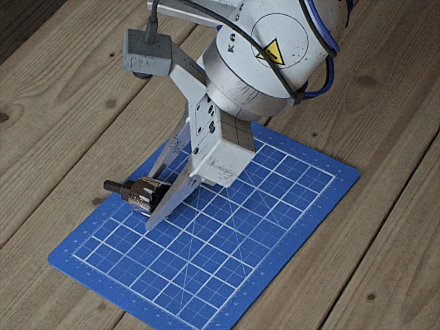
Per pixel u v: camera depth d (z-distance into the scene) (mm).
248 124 779
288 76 737
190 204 889
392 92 967
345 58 1004
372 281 824
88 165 934
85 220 886
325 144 929
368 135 932
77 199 907
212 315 810
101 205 896
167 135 952
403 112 949
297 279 831
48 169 934
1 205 909
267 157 920
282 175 904
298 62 727
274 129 947
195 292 826
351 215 871
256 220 872
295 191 890
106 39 1052
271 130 942
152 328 809
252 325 804
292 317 806
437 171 897
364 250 846
